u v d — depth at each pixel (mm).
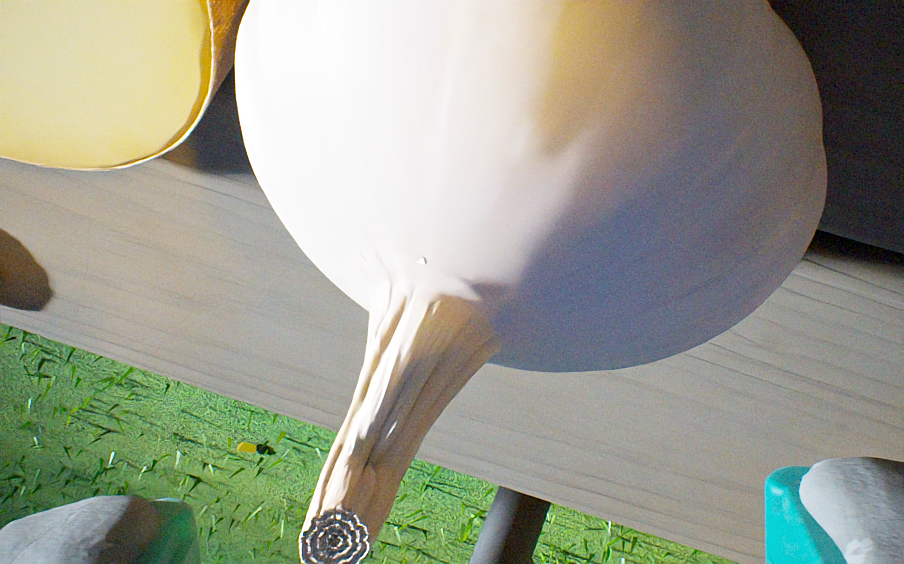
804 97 211
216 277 384
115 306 415
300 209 226
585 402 370
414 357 210
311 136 214
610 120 195
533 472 407
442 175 202
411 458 210
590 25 194
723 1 202
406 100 201
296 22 212
